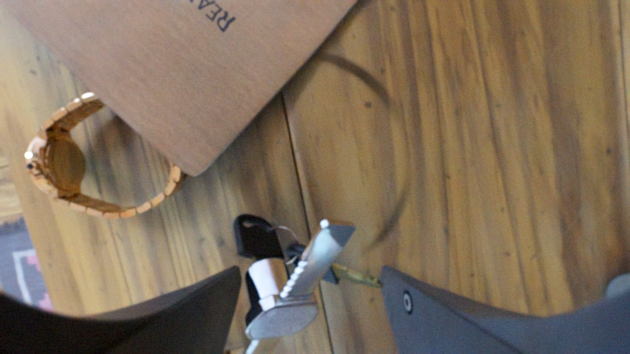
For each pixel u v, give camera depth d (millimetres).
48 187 139
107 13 141
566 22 138
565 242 151
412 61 145
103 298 176
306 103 152
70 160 150
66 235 173
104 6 142
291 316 114
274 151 157
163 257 170
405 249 158
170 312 73
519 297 156
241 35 143
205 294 95
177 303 79
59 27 140
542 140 145
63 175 145
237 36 143
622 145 143
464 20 141
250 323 106
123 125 161
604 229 149
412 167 152
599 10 136
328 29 142
